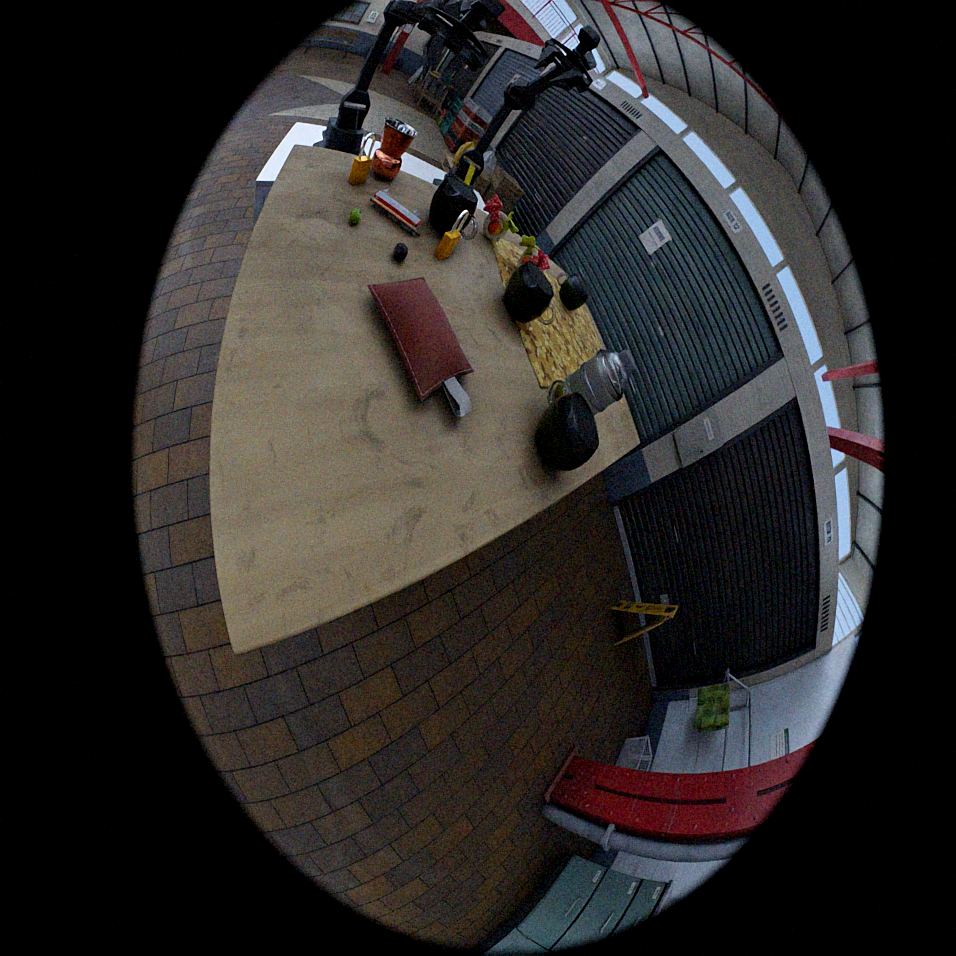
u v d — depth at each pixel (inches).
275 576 4.74
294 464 6.12
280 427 5.95
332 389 7.79
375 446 8.60
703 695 50.40
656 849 12.70
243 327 5.06
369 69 9.04
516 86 15.99
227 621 3.01
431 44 5.49
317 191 8.53
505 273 20.83
